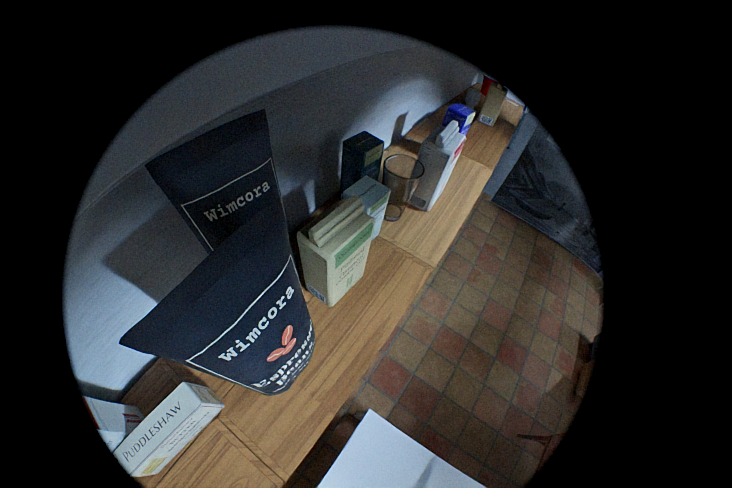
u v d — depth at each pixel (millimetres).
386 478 1139
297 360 311
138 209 266
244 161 260
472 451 1791
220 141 234
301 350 301
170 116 157
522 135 4271
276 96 330
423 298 2436
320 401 401
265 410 392
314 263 370
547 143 2117
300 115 393
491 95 760
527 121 4748
